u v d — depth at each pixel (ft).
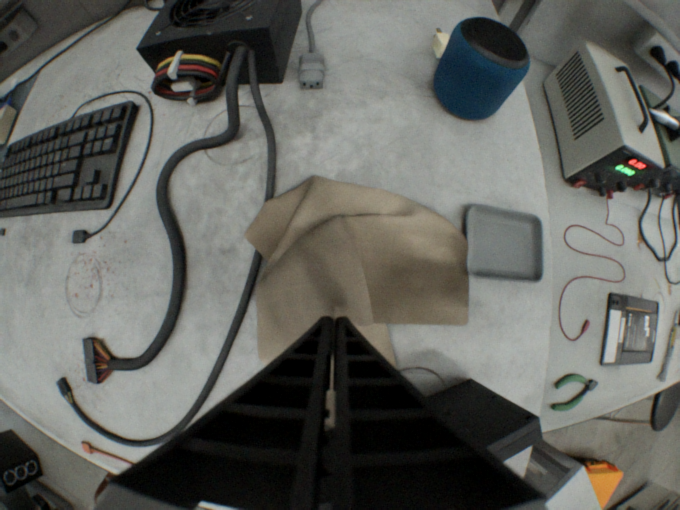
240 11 0.678
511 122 0.939
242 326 0.844
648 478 3.071
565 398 1.116
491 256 0.860
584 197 1.250
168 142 0.922
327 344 0.325
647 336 1.124
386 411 0.201
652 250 1.196
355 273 0.700
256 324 0.846
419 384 0.822
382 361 0.283
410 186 0.900
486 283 0.863
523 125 0.939
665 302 1.172
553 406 1.099
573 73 1.019
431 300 0.848
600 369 1.130
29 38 0.859
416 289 0.851
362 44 0.978
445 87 0.819
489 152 0.920
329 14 1.005
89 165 0.879
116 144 0.877
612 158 0.889
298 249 0.636
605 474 2.482
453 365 0.831
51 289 0.850
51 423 0.769
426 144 0.920
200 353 0.832
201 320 0.845
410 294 0.849
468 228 0.831
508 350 0.836
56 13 0.807
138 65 0.982
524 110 0.949
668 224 1.244
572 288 1.187
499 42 0.613
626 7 0.618
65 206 0.859
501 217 0.867
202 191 0.897
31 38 0.872
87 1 0.860
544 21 1.045
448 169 0.909
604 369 1.129
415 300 0.847
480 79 0.687
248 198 0.893
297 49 0.974
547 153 1.277
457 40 0.648
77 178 0.864
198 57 0.740
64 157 0.848
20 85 1.023
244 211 0.888
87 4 0.884
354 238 0.832
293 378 0.248
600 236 1.223
